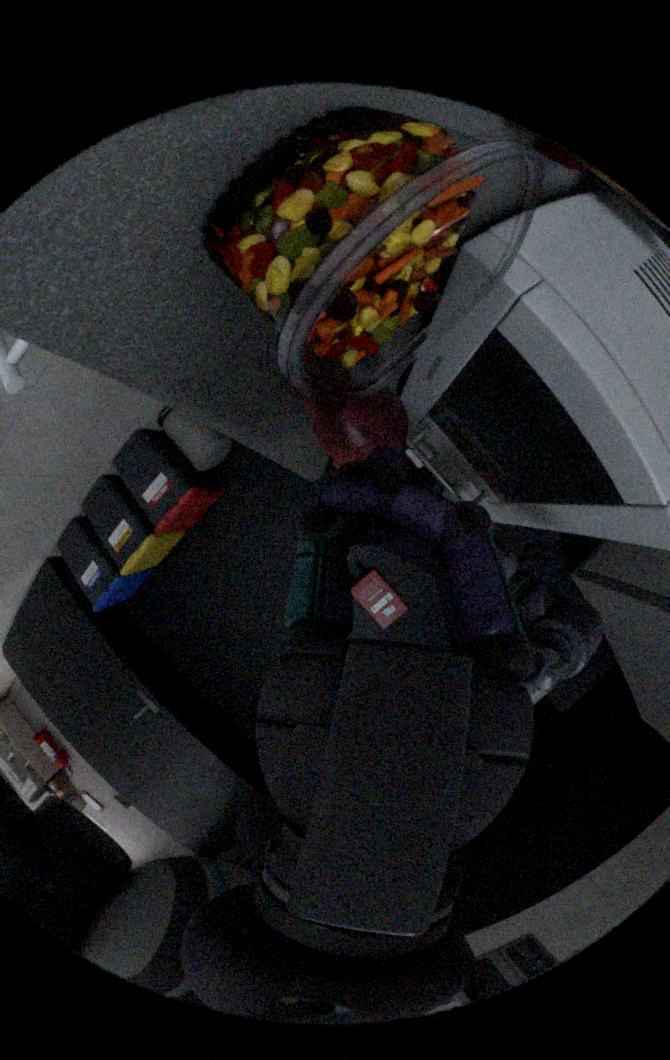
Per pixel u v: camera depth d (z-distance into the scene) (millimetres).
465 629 64
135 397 1199
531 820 1055
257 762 1979
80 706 1604
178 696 1952
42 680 1609
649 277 116
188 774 1604
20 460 900
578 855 722
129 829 2313
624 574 478
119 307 70
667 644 377
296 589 78
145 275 66
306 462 450
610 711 1185
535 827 1006
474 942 633
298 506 1709
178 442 1466
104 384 996
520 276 136
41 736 2070
